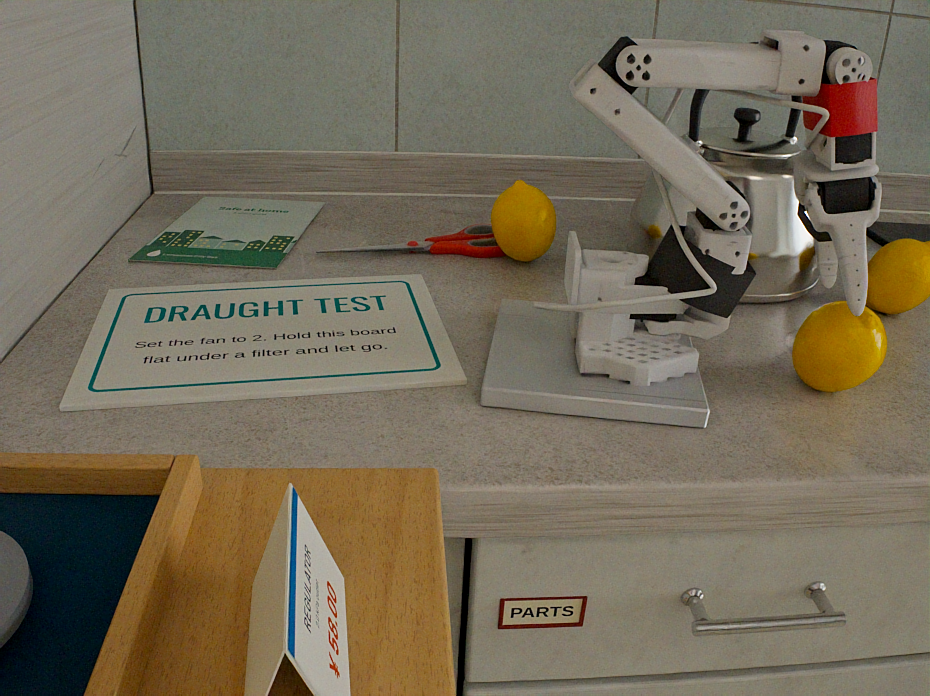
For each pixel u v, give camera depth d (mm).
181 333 625
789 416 562
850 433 544
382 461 496
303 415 538
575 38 923
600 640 569
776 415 562
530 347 605
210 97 924
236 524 391
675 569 543
